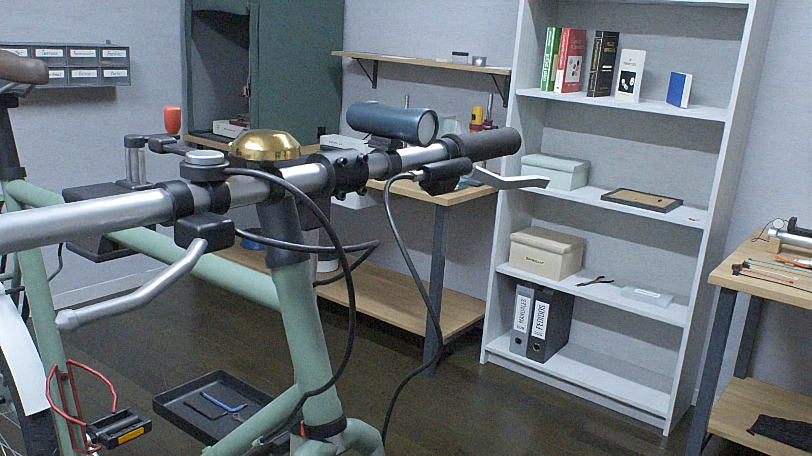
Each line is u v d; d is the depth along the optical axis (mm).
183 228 441
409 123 586
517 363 2876
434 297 2694
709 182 2527
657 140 2612
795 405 2377
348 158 571
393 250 3529
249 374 2713
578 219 2867
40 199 889
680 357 2411
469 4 3001
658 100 2582
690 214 2408
